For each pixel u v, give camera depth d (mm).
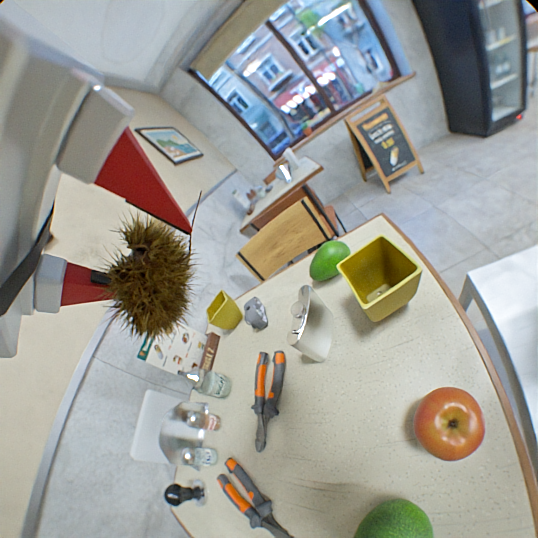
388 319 214
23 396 135
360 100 1076
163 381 449
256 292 525
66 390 220
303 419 223
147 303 60
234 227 1160
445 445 65
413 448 108
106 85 482
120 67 516
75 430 200
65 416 193
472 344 111
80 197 365
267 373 326
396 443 124
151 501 234
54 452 137
